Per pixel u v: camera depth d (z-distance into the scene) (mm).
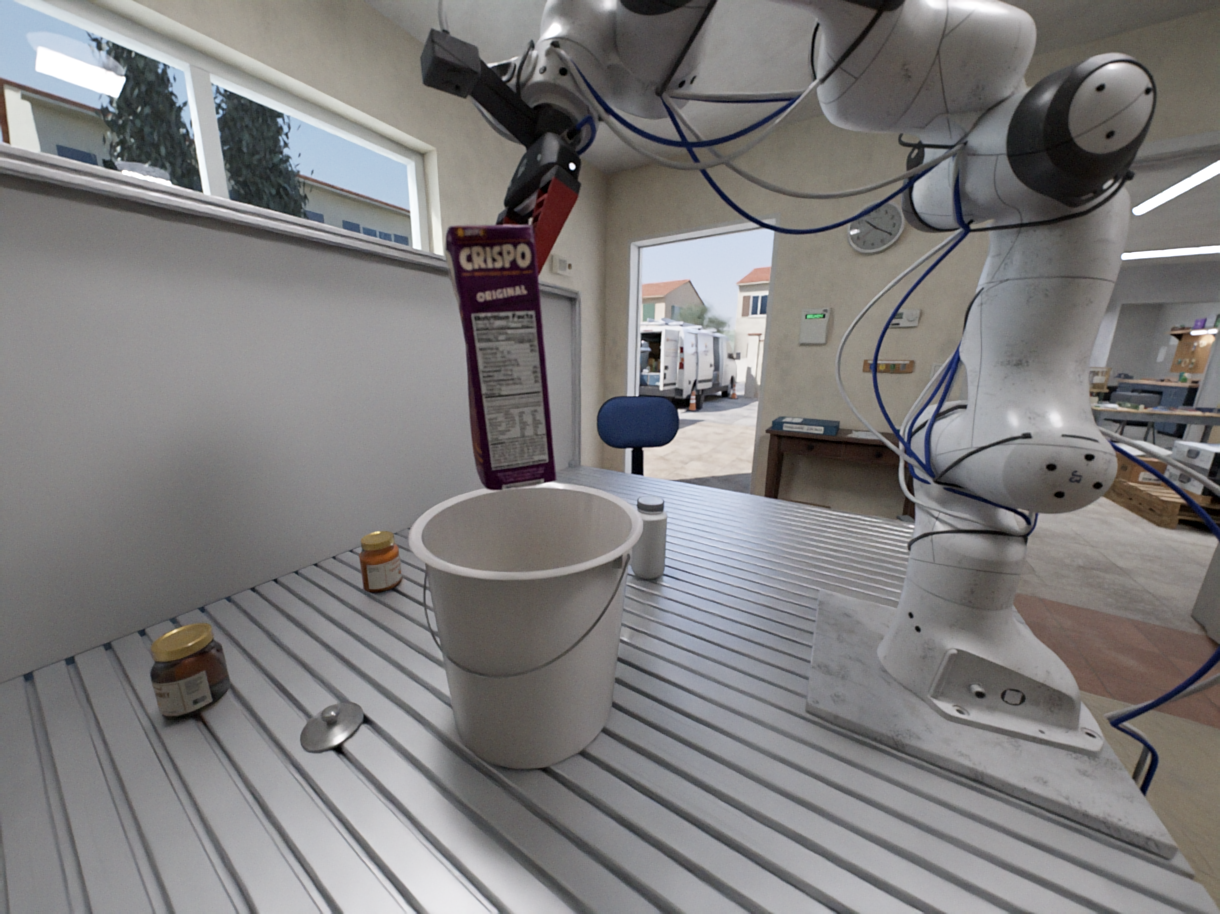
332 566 878
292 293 794
